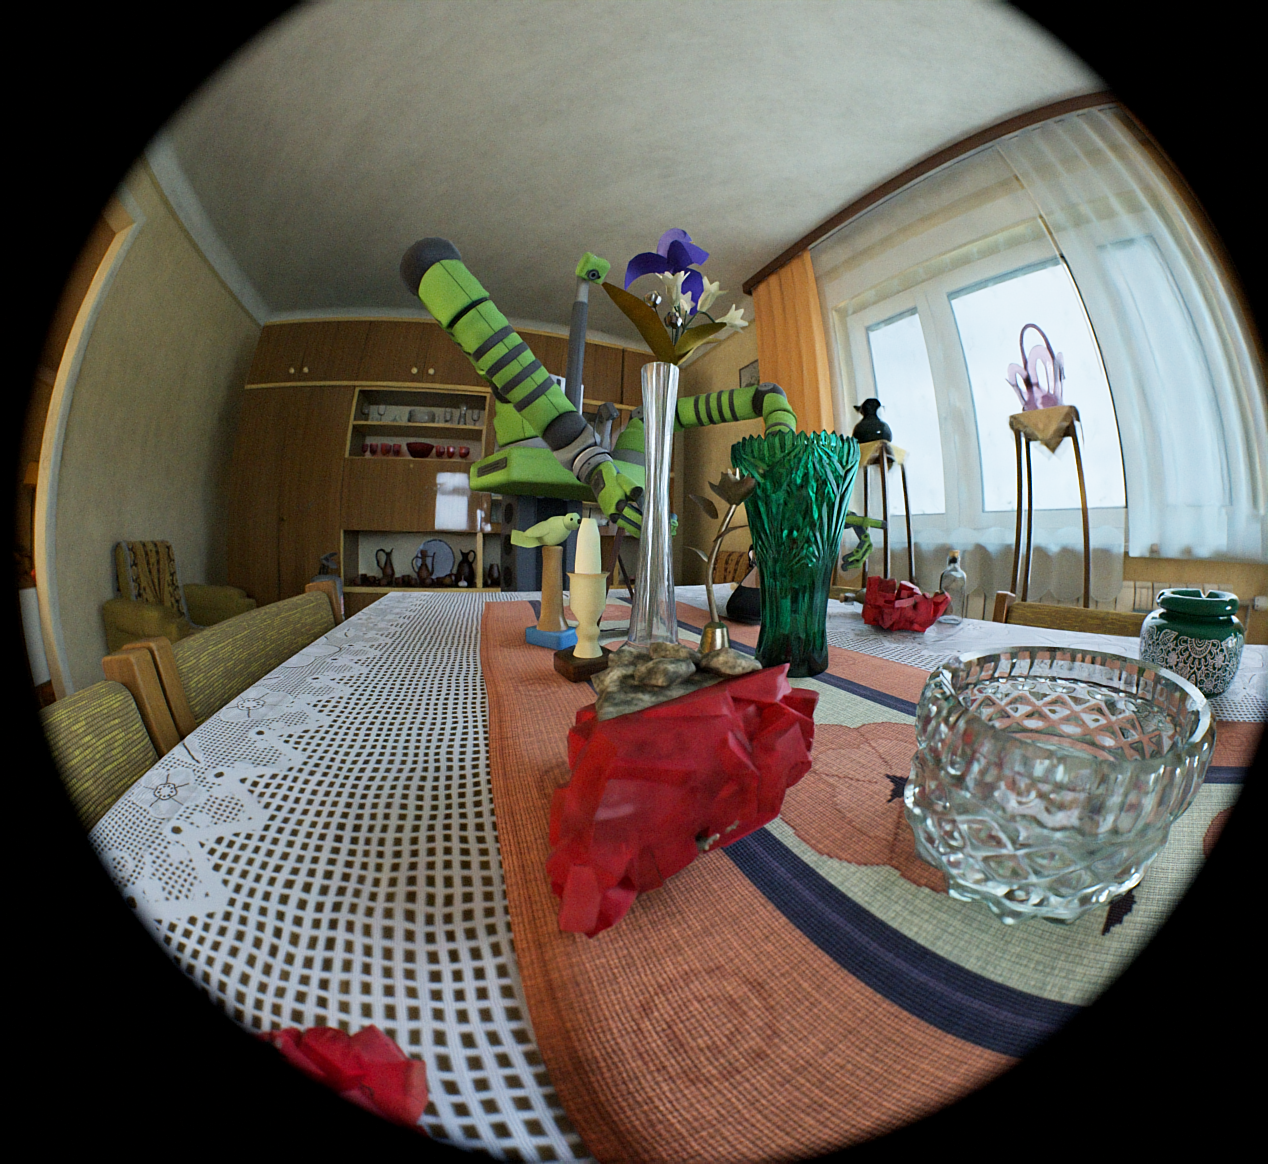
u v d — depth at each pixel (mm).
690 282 370
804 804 122
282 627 331
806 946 55
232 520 1409
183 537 1159
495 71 632
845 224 1521
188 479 1183
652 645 153
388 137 799
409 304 2285
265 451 1521
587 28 491
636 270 350
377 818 93
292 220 1009
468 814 111
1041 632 303
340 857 67
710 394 1044
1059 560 812
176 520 1081
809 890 77
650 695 119
